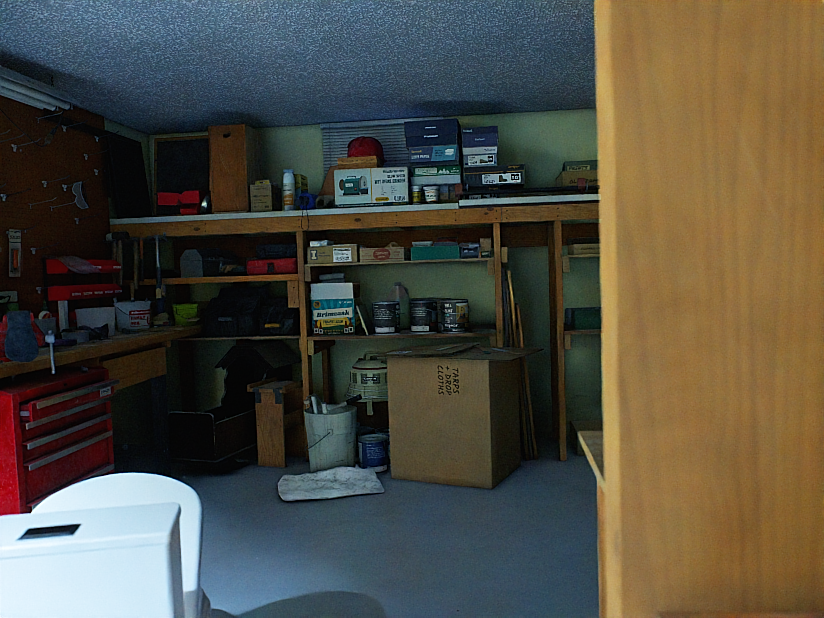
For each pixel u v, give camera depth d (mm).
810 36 685
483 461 3674
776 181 697
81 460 2992
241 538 3103
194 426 3985
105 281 4323
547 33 3087
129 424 4605
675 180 708
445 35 3071
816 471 709
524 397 4187
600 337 4699
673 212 710
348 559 2838
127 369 3546
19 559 1139
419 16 2827
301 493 3682
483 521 3214
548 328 4735
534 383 4766
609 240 749
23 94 3234
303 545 3001
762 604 722
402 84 3864
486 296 4769
